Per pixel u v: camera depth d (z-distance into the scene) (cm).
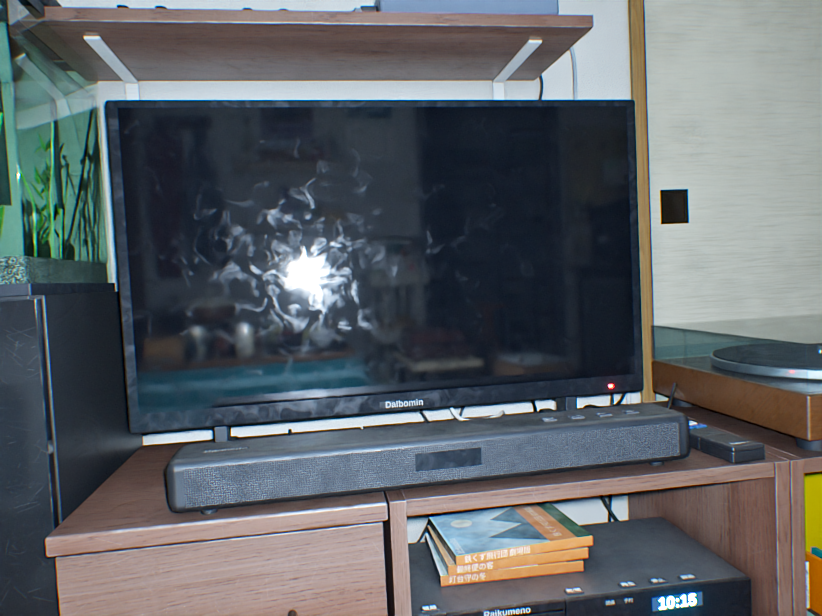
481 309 88.4
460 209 87.4
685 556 84.3
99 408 84.0
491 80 110.9
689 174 119.9
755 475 73.4
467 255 87.8
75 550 62.0
